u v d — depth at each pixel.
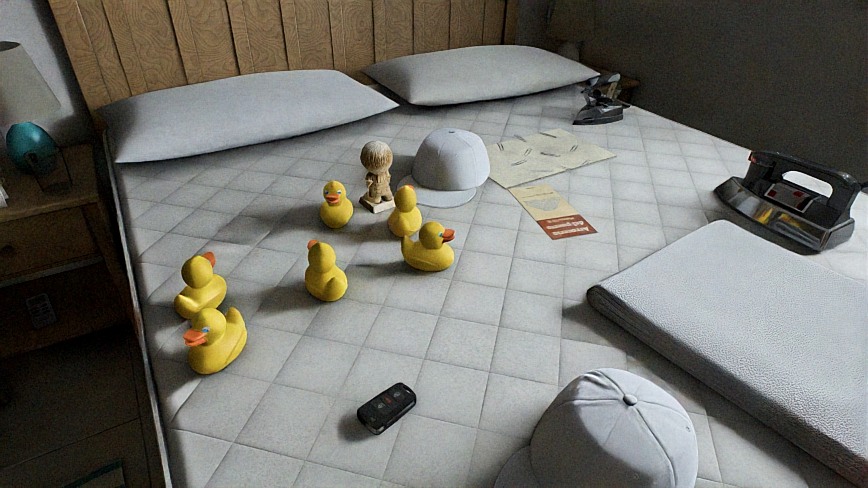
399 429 0.625
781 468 0.589
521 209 1.068
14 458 1.234
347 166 1.225
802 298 0.797
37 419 1.326
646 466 0.494
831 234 0.932
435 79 1.459
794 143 1.642
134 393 1.399
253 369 0.700
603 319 0.793
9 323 1.398
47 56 1.334
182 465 0.584
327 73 1.475
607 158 1.277
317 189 1.128
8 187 1.237
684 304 0.772
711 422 0.639
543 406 0.656
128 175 1.171
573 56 2.021
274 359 0.716
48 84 1.364
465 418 0.639
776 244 0.973
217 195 1.099
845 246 0.970
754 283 0.827
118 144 1.119
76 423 1.317
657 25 1.935
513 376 0.696
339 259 0.913
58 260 1.252
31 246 1.206
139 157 1.099
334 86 1.381
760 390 0.640
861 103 1.463
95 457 1.239
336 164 1.233
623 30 2.068
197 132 1.158
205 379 0.685
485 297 0.832
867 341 0.721
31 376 1.442
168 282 0.853
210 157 1.256
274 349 0.731
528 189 1.139
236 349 0.694
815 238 0.946
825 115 1.547
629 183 1.173
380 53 1.783
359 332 0.762
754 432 0.628
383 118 1.491
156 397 0.670
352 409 0.648
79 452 1.250
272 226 1.000
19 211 1.150
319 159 1.255
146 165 1.214
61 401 1.373
